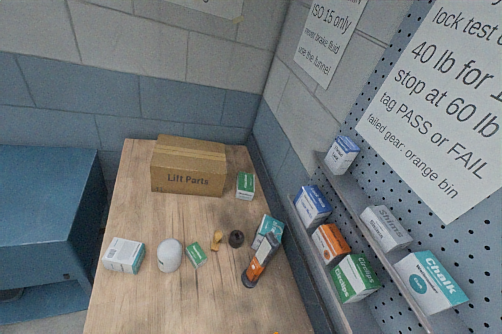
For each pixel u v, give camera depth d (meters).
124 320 0.569
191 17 0.814
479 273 0.318
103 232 1.487
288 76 0.878
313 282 0.705
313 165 0.725
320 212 0.563
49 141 0.974
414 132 0.402
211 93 1.038
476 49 0.322
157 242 0.739
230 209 0.930
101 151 1.078
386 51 0.456
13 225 0.672
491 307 0.305
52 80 0.824
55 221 0.716
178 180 0.852
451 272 0.349
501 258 0.297
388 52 0.452
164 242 0.656
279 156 0.947
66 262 0.768
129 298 0.605
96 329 0.541
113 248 0.628
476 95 0.322
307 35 0.752
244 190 0.953
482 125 0.315
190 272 0.703
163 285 0.653
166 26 0.811
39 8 0.687
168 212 0.832
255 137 1.206
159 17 0.787
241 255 0.797
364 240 0.504
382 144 0.463
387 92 0.452
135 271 0.636
